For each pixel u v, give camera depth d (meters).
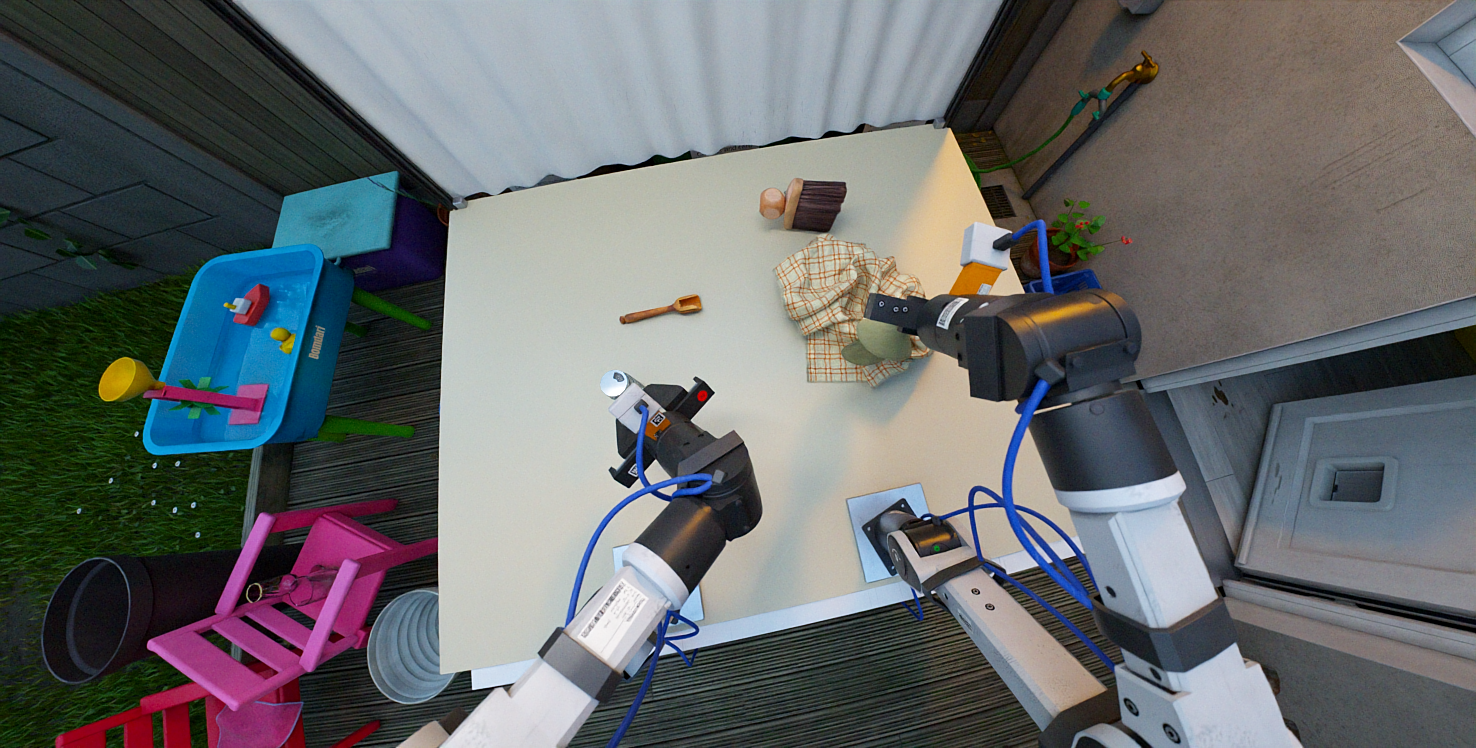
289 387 0.928
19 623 1.195
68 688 1.138
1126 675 0.173
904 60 0.656
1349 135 0.687
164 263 1.533
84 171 1.071
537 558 0.572
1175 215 1.079
